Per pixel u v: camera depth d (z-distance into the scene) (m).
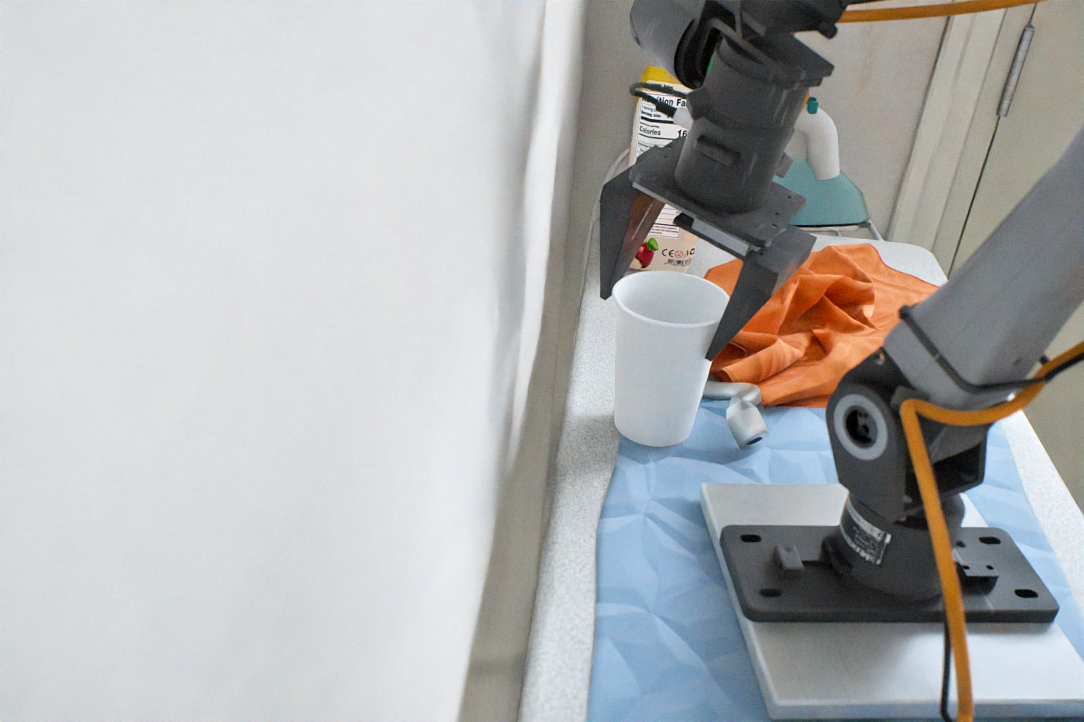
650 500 0.685
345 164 0.202
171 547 0.136
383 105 0.228
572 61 0.981
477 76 0.367
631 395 0.721
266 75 0.152
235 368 0.153
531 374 0.886
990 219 1.286
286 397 0.180
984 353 0.484
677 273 0.741
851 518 0.581
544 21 0.620
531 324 0.812
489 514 0.621
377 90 0.221
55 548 0.106
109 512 0.117
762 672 0.546
